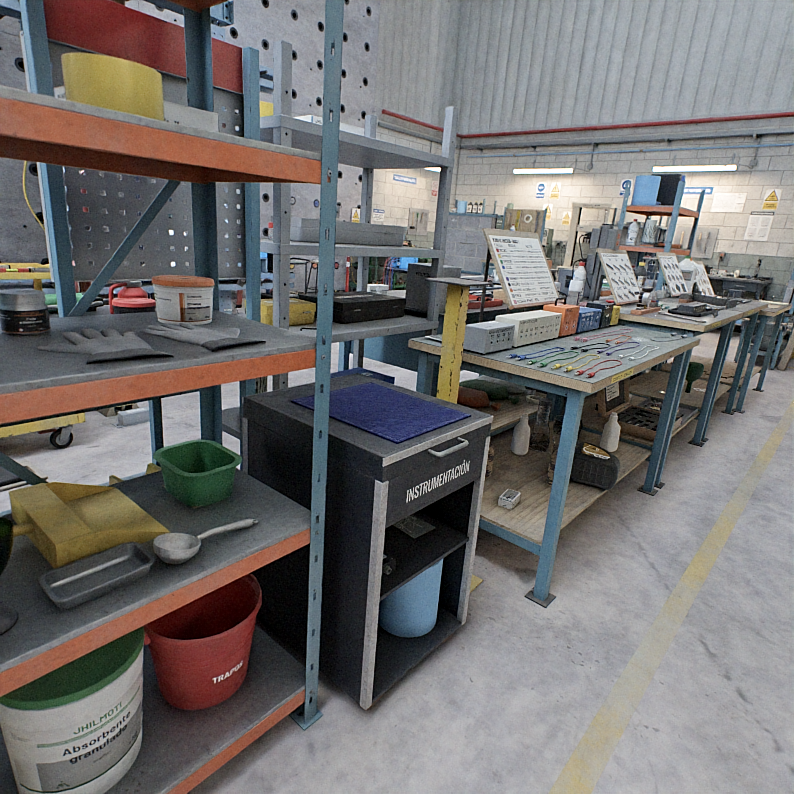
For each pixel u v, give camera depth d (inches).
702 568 82.91
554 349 78.43
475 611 69.40
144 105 29.53
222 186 54.81
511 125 415.58
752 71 314.55
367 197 89.52
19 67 220.27
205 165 31.23
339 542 50.46
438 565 60.15
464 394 125.30
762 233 321.47
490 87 420.11
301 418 51.95
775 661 65.22
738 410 167.10
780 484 116.04
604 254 120.36
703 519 98.14
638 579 78.86
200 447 51.78
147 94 29.56
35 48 39.64
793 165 307.18
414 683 57.72
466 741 51.67
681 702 58.17
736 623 71.27
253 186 55.39
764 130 307.03
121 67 28.30
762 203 319.19
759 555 87.86
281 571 58.06
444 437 50.78
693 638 67.84
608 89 365.12
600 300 129.16
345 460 47.81
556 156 393.29
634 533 91.42
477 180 438.69
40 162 39.49
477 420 55.23
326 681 57.12
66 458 102.70
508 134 409.41
